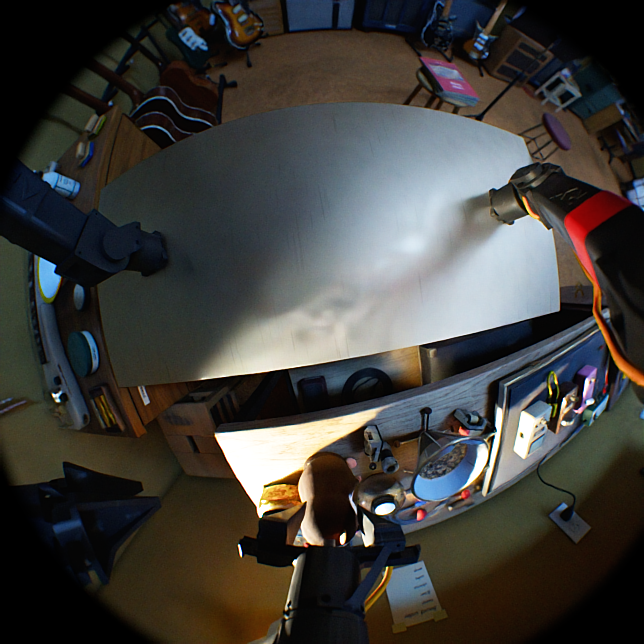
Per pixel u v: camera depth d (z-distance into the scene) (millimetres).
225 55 645
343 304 261
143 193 204
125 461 414
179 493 540
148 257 195
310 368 776
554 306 296
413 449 320
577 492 241
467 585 184
